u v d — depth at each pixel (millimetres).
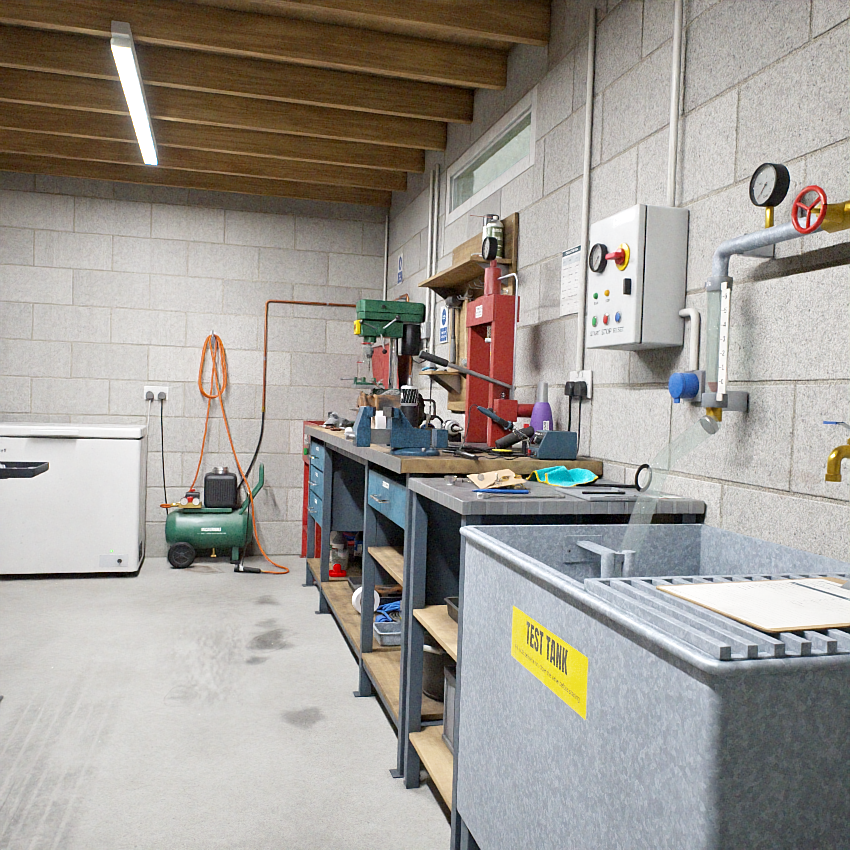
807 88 1621
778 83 1706
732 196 1849
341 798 2163
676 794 939
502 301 2758
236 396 5302
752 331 1766
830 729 911
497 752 1511
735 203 1837
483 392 3031
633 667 1040
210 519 5005
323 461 3999
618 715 1074
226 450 5299
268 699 2847
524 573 1405
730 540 1769
